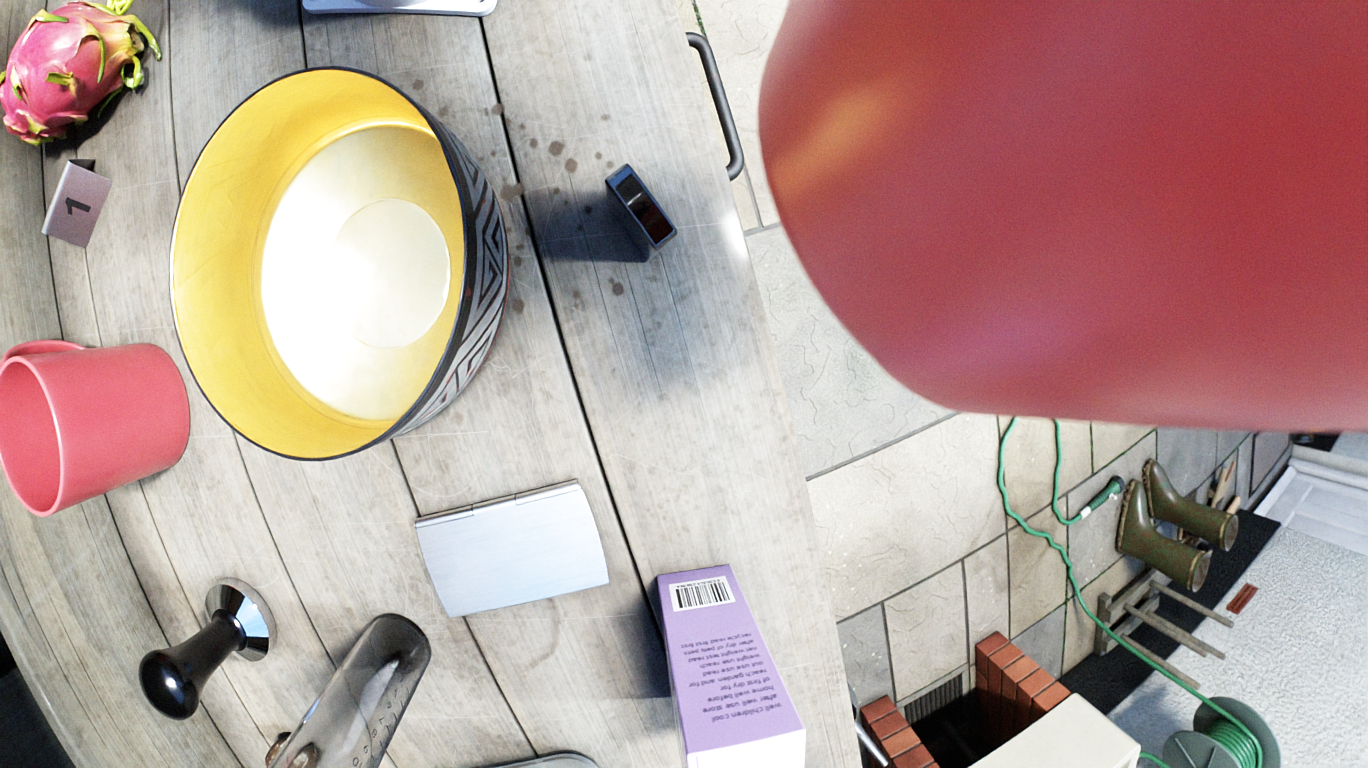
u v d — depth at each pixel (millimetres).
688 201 256
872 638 1287
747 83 1097
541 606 264
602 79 243
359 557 246
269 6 207
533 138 241
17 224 159
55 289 193
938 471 1263
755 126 1109
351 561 246
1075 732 889
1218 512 1142
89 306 201
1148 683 1216
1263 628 1058
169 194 208
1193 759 744
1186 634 1221
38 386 144
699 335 263
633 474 265
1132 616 1437
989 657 1276
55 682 128
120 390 169
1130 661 1337
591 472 261
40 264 180
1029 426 1303
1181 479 1483
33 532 146
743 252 262
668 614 232
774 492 277
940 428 1251
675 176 254
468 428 250
